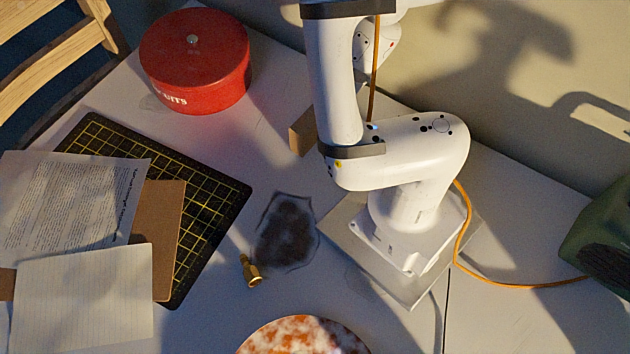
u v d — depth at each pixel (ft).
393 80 3.075
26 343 2.392
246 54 2.933
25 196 2.747
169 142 2.960
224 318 2.462
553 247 2.665
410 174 1.855
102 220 2.684
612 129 2.433
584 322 2.473
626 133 2.405
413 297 2.464
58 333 2.416
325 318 2.402
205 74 2.848
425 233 2.367
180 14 3.079
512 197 2.808
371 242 2.577
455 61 2.671
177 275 2.555
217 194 2.784
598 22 2.065
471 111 2.894
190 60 2.894
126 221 2.671
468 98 2.828
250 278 2.471
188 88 2.806
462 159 1.902
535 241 2.680
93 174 2.822
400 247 2.342
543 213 2.762
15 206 2.717
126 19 4.515
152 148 2.926
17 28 2.735
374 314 2.480
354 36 2.431
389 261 2.537
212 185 2.811
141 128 3.006
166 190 2.777
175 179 2.827
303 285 2.548
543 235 2.698
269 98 3.127
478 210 2.766
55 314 2.456
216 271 2.578
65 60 3.051
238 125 3.025
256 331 2.367
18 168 2.844
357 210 2.691
